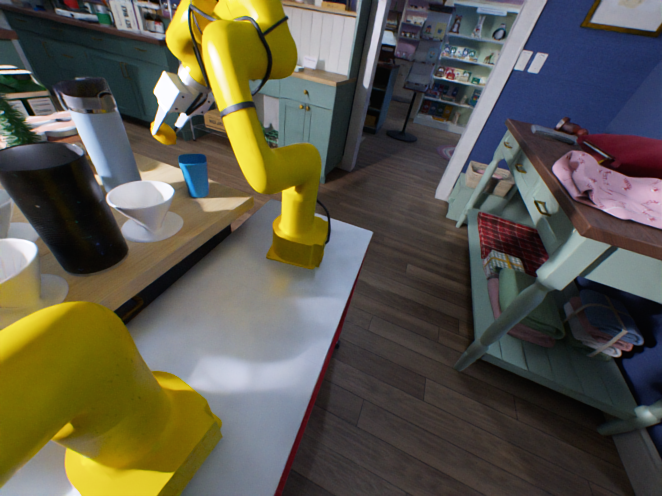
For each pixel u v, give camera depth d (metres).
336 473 0.891
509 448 1.022
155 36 2.283
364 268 1.698
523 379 1.255
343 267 0.669
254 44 0.406
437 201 2.599
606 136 1.142
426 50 3.401
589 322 1.111
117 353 0.206
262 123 2.888
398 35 6.205
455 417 1.081
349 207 2.267
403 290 1.595
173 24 0.511
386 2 1.977
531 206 1.069
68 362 0.176
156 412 0.278
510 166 1.495
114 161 0.569
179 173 0.770
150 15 2.616
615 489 0.968
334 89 1.985
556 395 1.216
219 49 0.381
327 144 2.252
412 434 1.012
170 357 0.440
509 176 2.200
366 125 4.038
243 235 0.710
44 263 0.461
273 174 0.452
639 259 0.706
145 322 0.481
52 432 0.173
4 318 0.374
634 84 1.733
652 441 0.984
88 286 0.438
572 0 1.641
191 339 0.469
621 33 1.638
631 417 1.000
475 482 0.925
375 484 0.883
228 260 0.631
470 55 4.413
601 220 0.698
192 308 0.517
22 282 0.353
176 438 0.302
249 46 0.401
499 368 1.282
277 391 0.423
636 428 1.003
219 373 0.432
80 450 0.228
